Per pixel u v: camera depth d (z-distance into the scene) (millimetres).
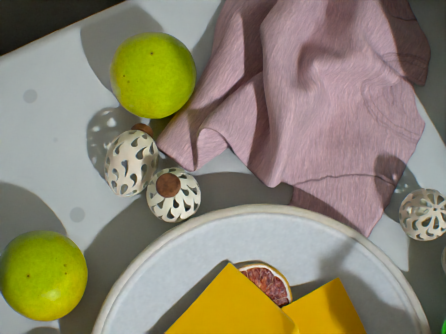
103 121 629
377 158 621
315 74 597
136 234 606
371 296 570
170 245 569
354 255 575
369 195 611
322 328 560
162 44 576
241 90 610
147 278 565
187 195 616
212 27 654
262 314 554
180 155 601
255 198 617
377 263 571
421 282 604
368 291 571
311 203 613
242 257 578
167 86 572
